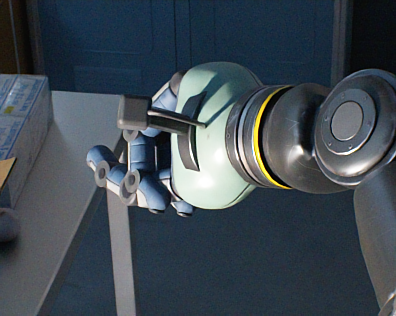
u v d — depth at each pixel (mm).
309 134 559
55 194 1452
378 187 504
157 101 669
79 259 2774
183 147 629
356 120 525
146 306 2605
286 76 2941
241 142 594
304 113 557
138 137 684
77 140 1574
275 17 2853
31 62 3129
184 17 2903
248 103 599
